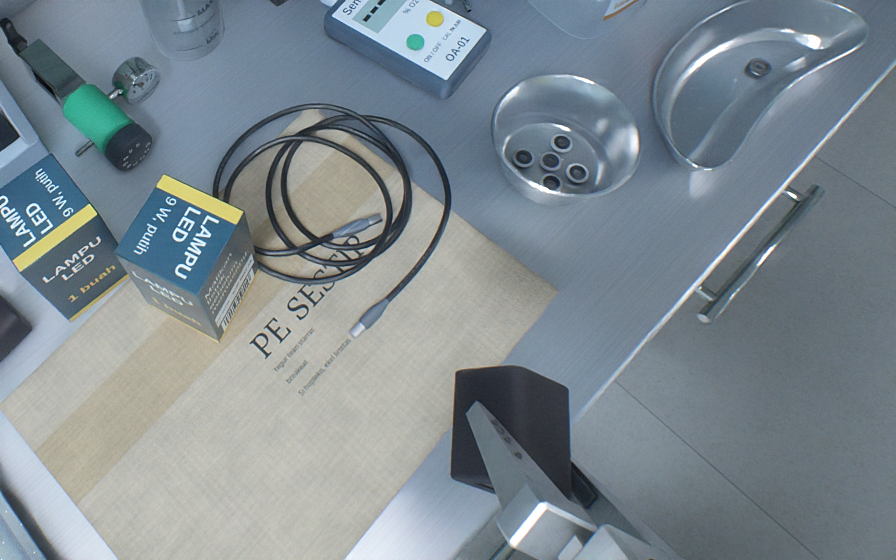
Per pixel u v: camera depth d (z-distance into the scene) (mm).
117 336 586
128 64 673
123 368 573
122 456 542
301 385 552
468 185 621
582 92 606
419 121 656
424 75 651
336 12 690
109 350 581
